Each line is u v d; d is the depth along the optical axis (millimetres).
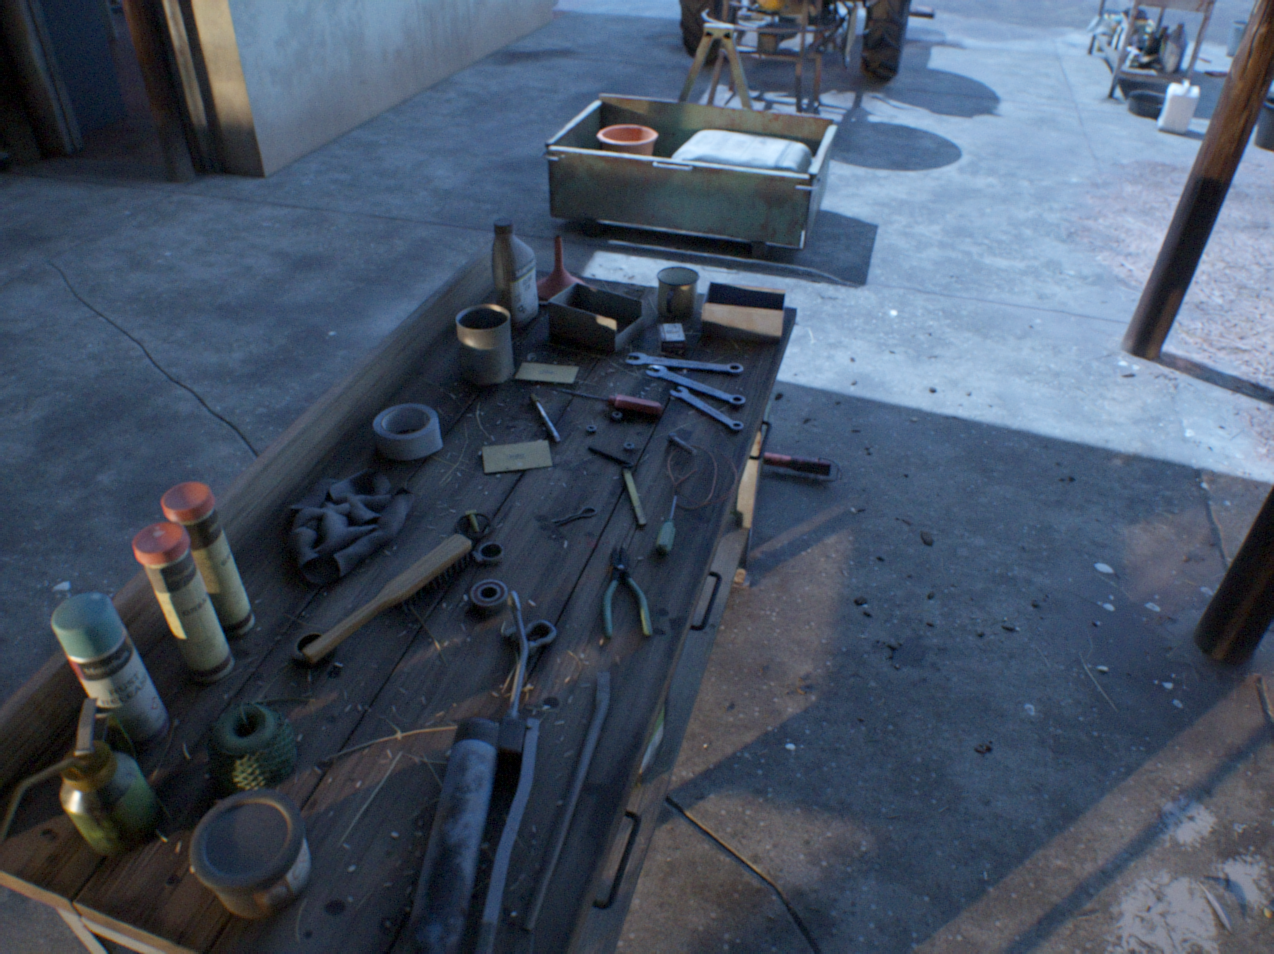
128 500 2705
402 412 1605
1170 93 5741
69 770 916
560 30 7928
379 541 1363
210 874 875
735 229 4048
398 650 1220
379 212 4518
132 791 948
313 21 5029
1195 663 2241
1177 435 3049
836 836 1868
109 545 2544
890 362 3404
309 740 1102
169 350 3420
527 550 1380
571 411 1682
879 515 2695
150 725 1071
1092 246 4318
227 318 3625
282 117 4949
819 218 4517
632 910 1739
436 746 1098
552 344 1879
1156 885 1775
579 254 4133
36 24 4829
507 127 5644
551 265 4037
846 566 2519
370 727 1119
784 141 4350
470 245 4203
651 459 1568
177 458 2876
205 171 4933
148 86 4549
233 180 4887
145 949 1072
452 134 5526
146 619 1187
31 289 3835
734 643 2291
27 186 4846
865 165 5168
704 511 1459
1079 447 2985
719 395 1718
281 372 3297
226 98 4696
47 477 2789
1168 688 2179
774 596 2424
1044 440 3014
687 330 1932
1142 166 5301
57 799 1025
